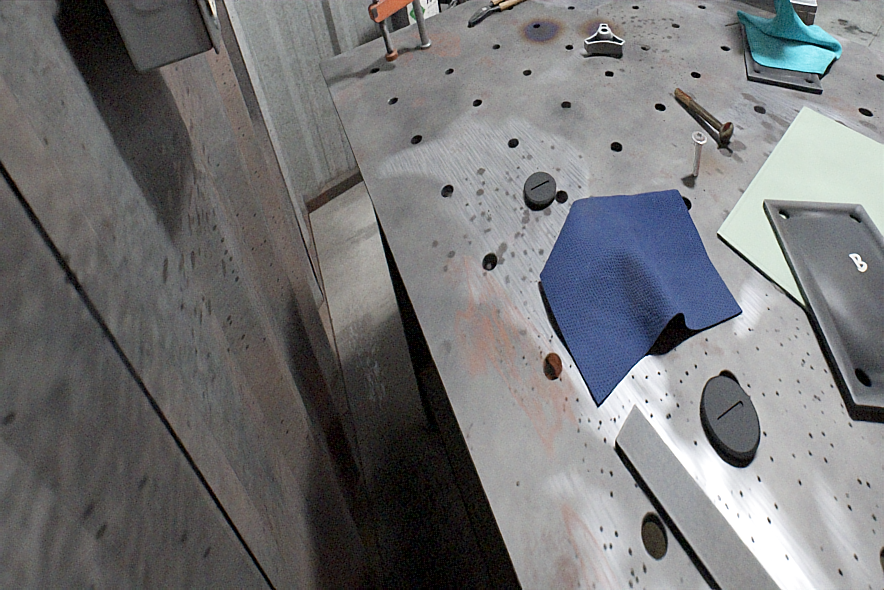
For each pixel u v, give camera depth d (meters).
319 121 1.560
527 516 0.246
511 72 0.648
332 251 1.447
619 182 0.452
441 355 0.321
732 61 0.637
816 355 0.306
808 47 0.626
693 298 0.342
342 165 1.668
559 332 0.329
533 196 0.431
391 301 1.288
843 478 0.251
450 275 0.375
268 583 0.279
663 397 0.290
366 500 0.882
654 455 0.260
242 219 0.607
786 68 0.596
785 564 0.225
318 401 0.777
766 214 0.403
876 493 0.245
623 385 0.297
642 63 0.647
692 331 0.324
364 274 1.368
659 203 0.411
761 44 0.655
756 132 0.505
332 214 1.580
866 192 0.418
